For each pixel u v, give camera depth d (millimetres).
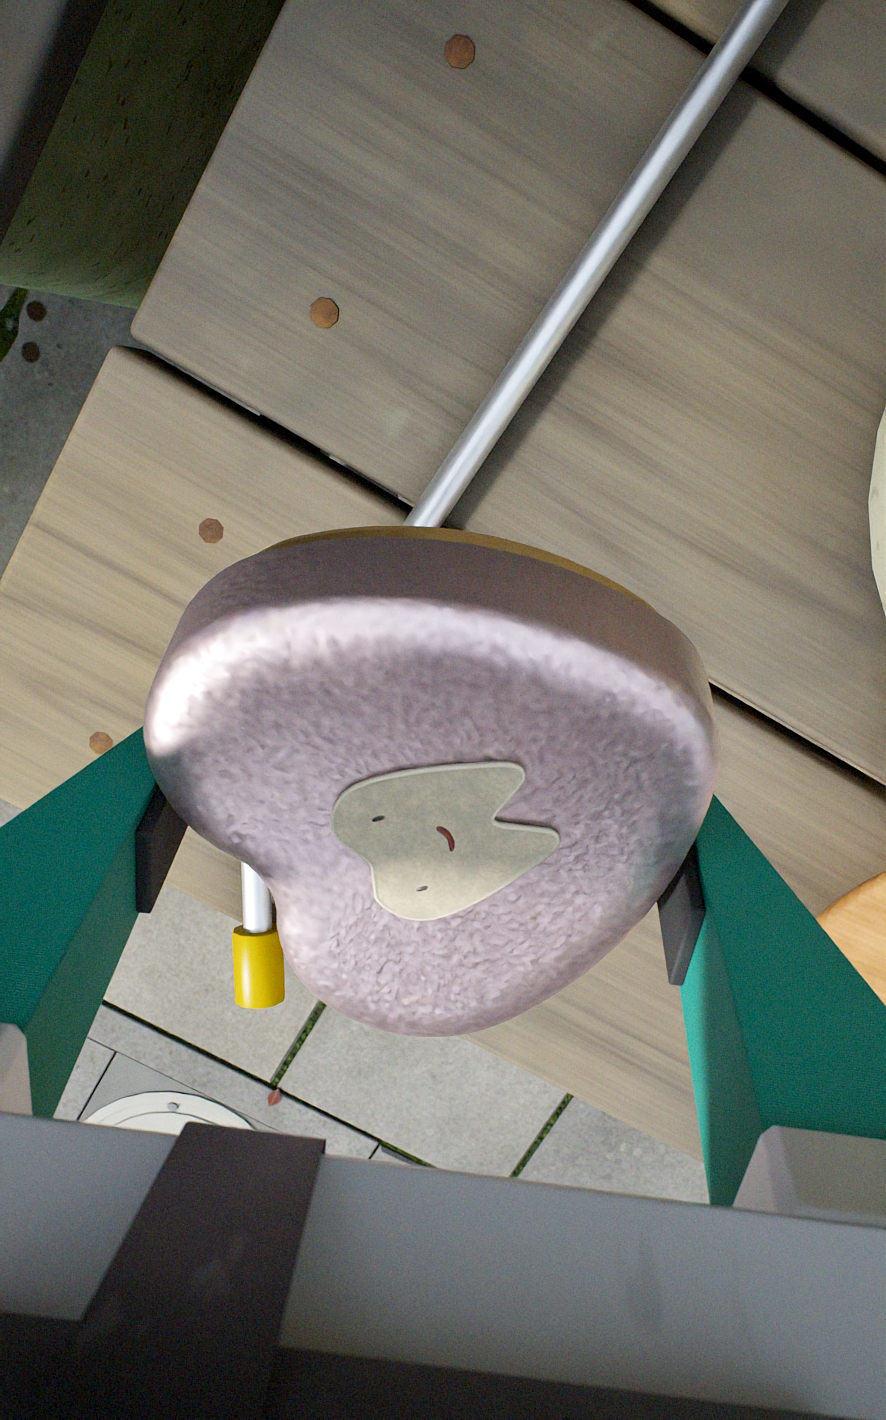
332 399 312
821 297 305
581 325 307
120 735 337
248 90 292
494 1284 85
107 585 325
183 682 138
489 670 135
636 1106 371
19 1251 82
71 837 142
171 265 303
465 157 296
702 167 296
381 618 133
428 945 159
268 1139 92
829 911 282
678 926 155
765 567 324
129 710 335
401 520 320
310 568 141
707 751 141
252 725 141
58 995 124
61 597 326
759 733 337
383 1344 80
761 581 325
